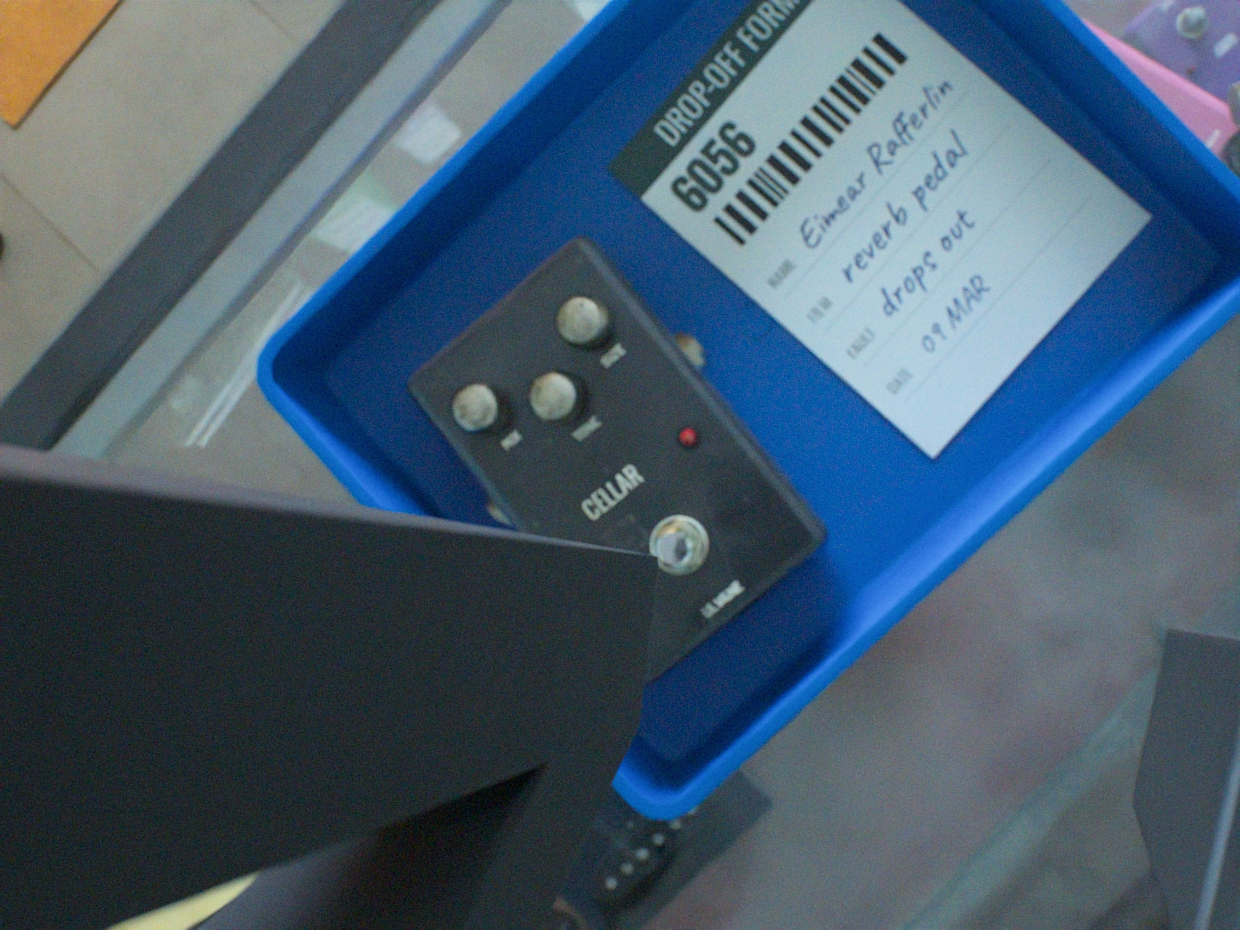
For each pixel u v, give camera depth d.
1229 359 1.225
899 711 1.261
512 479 0.459
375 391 0.504
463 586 0.051
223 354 1.509
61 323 1.532
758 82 0.486
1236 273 0.450
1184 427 1.230
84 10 1.524
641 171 0.491
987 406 0.477
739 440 0.450
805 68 0.484
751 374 0.487
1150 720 0.079
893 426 0.481
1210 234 0.464
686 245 0.490
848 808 1.267
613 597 0.073
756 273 0.486
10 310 1.539
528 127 0.474
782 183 0.485
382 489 0.478
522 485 0.459
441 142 1.478
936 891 1.261
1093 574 1.240
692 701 0.490
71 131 1.530
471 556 0.051
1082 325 0.473
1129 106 0.443
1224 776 0.068
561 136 0.494
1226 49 0.908
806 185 0.484
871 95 0.481
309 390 0.492
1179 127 0.435
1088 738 1.244
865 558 0.483
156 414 1.518
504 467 0.459
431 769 0.051
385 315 0.503
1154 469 1.233
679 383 0.452
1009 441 0.477
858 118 0.481
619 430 0.455
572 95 0.479
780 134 0.485
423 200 0.465
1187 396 1.230
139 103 1.520
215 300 0.528
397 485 0.491
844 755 1.267
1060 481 1.243
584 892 0.745
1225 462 1.226
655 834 0.723
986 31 0.477
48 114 1.533
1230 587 1.226
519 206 0.497
